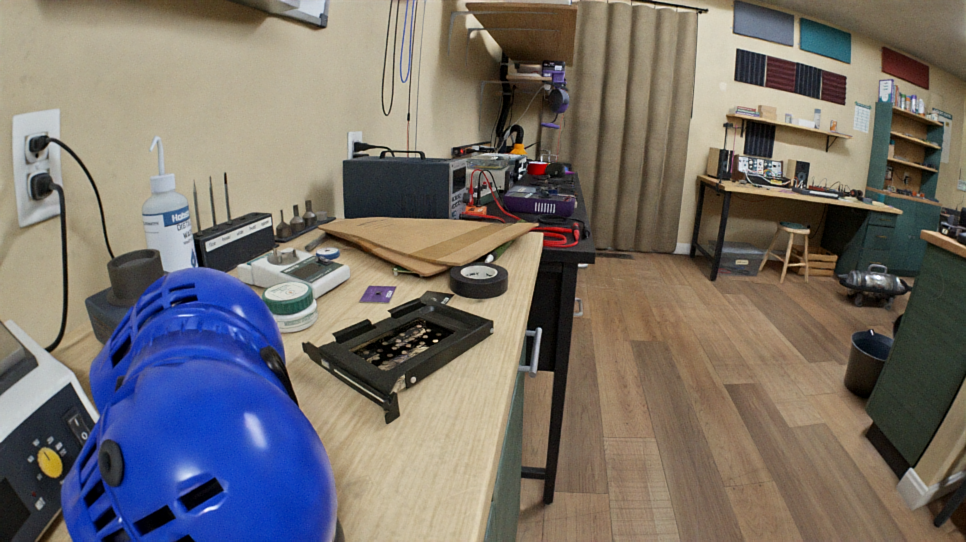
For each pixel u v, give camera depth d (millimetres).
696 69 3121
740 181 2952
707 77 3135
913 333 1027
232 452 61
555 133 3279
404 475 189
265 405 79
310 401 234
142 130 311
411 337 337
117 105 261
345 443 204
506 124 3311
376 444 209
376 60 962
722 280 2926
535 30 1841
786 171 3315
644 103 3160
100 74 221
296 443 79
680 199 3382
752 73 3079
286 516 63
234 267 431
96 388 76
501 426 247
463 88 1895
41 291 164
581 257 764
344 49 792
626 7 2928
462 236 596
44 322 164
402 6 1048
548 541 864
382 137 1078
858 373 1435
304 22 619
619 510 978
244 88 501
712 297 2593
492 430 237
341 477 177
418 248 529
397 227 607
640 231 3443
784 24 2906
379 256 536
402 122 1210
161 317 93
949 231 946
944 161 3153
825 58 3001
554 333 876
